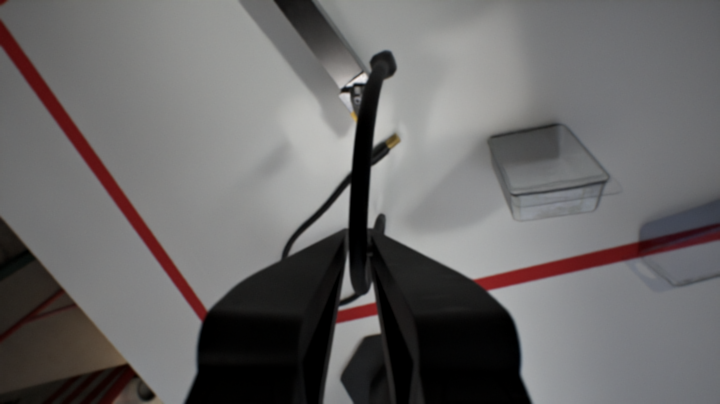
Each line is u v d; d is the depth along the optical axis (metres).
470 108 0.339
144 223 0.450
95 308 0.532
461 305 0.077
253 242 0.441
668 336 0.422
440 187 0.378
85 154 0.417
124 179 0.425
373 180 0.384
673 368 0.442
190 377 0.575
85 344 1.699
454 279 0.090
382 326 0.117
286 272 0.095
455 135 0.352
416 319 0.072
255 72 0.350
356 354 0.490
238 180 0.406
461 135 0.351
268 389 0.068
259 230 0.432
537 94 0.326
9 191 0.456
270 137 0.378
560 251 0.392
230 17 0.331
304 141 0.375
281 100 0.359
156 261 0.476
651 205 0.357
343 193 0.396
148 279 0.492
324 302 0.097
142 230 0.455
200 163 0.402
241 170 0.400
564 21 0.299
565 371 0.467
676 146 0.330
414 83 0.336
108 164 0.419
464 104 0.338
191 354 0.550
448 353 0.069
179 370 0.571
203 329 0.071
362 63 0.330
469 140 0.352
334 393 0.546
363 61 0.333
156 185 0.423
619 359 0.447
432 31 0.315
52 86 0.385
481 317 0.072
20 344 1.475
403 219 0.400
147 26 0.345
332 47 0.308
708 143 0.325
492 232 0.393
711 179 0.339
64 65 0.373
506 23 0.305
